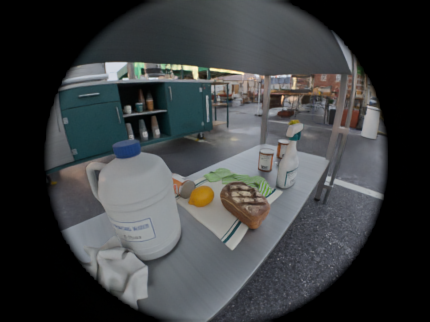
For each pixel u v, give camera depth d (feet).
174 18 0.706
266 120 3.677
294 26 0.789
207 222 1.562
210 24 0.814
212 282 1.012
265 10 0.633
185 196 1.903
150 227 1.037
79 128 4.217
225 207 1.706
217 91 46.773
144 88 7.362
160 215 1.073
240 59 1.771
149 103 6.128
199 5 0.594
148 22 0.710
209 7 0.618
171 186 1.175
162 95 6.177
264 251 1.230
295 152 1.932
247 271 1.079
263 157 2.433
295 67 2.198
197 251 1.258
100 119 4.595
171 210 1.183
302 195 1.913
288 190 2.033
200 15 0.696
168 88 5.963
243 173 2.521
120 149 0.953
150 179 0.983
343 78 2.279
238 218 1.546
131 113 5.840
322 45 1.062
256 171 2.572
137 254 1.100
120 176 0.908
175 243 1.281
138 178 0.934
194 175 2.510
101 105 4.504
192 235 1.419
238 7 0.619
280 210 1.686
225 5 0.601
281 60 1.773
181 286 0.984
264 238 1.355
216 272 1.083
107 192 0.899
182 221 1.588
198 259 1.188
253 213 1.328
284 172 1.969
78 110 4.066
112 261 0.970
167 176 1.128
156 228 1.073
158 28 0.809
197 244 1.325
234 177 2.341
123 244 1.105
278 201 1.833
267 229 1.450
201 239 1.375
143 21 0.687
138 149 1.042
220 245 1.310
